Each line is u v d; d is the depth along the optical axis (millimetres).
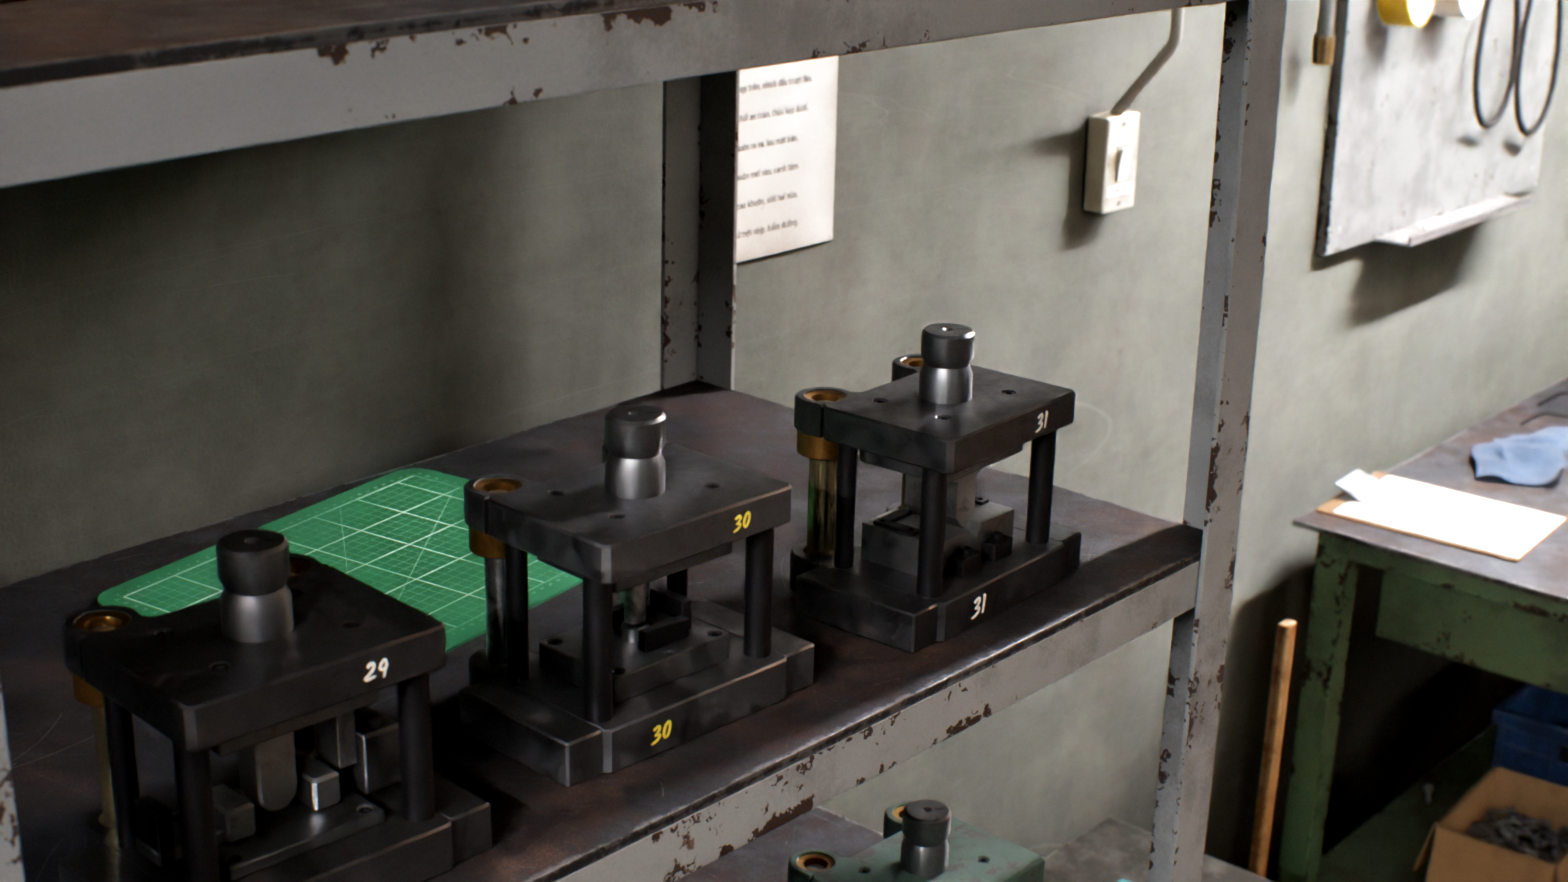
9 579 1636
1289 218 3064
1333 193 3112
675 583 1435
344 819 1158
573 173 1990
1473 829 3408
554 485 1345
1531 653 3079
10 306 1583
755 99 2146
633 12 1080
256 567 1095
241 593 1101
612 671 1295
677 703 1327
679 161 1984
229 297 1733
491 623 1366
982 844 1726
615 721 1300
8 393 1598
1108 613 1585
